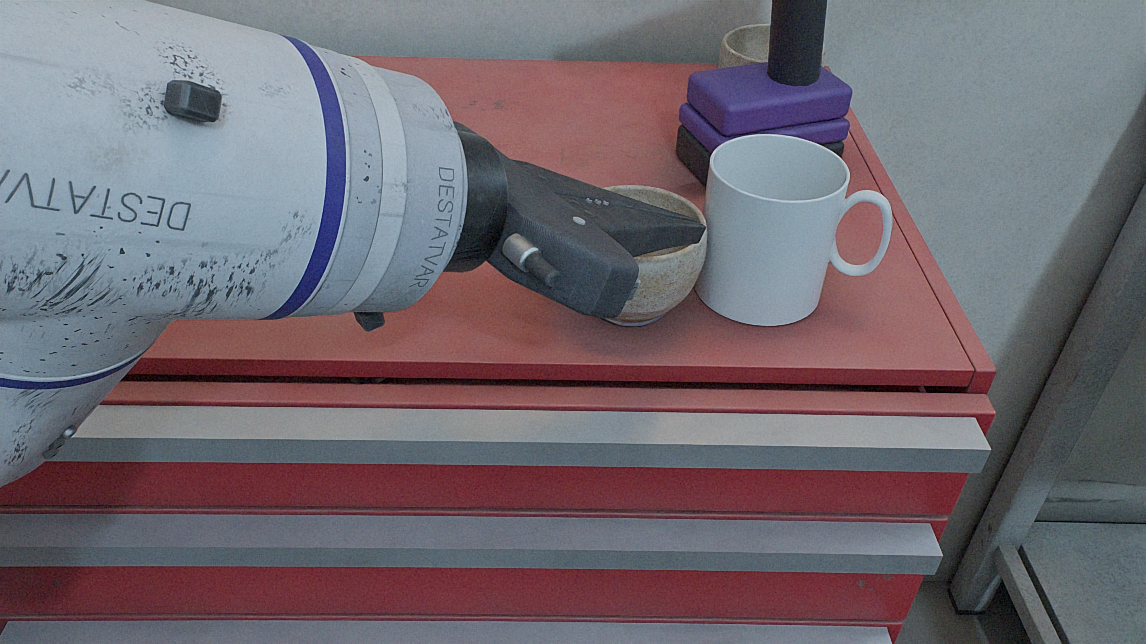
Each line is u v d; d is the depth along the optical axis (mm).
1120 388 1227
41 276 244
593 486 583
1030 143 997
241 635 665
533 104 819
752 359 550
